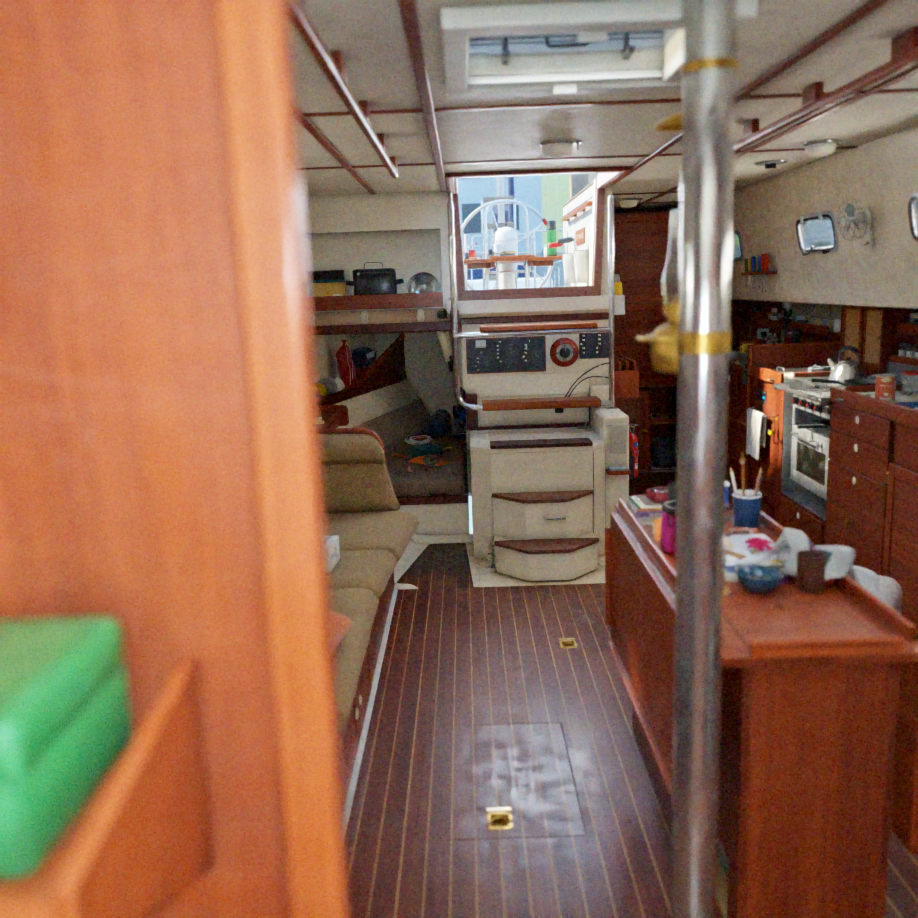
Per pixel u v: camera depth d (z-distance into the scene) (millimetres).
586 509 4431
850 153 3764
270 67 566
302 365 606
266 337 600
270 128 574
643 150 3567
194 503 636
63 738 542
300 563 632
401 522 3832
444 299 4906
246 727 671
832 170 3971
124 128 585
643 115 2806
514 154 3543
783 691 1622
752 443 4834
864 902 1708
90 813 566
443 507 4912
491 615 3806
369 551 3405
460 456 5504
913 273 3473
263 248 589
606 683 3125
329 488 3990
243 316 600
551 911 2005
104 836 488
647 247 6215
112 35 574
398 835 2302
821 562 1876
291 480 620
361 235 5004
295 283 595
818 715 1631
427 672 3266
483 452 4455
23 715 497
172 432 626
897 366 4351
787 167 4325
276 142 575
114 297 607
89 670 581
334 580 3087
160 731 579
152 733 570
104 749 601
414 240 5008
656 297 6279
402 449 5786
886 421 3362
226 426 625
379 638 3481
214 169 590
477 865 2172
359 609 2817
